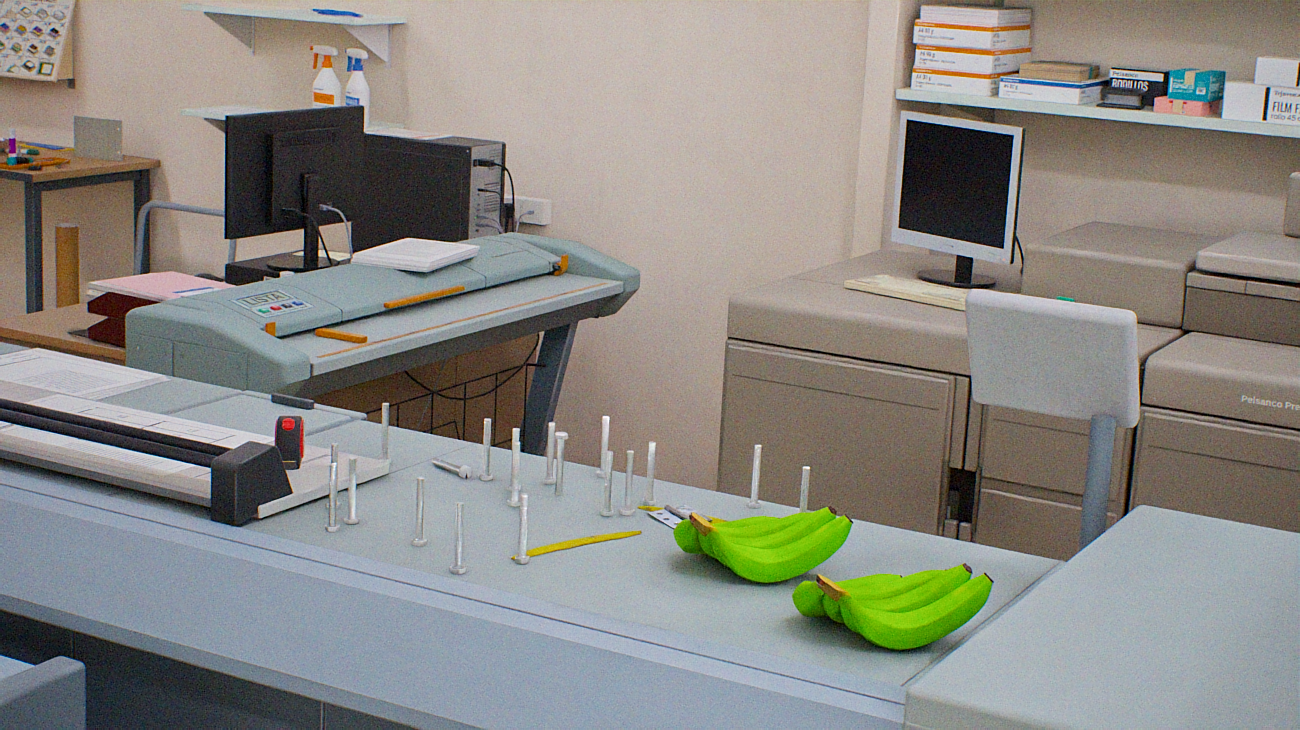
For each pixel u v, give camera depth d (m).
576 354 6.444
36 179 6.646
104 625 2.456
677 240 6.200
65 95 7.313
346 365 4.496
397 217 6.116
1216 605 2.183
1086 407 2.610
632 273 5.574
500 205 6.127
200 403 3.223
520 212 6.407
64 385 3.238
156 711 2.564
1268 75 4.960
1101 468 2.567
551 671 2.196
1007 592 2.506
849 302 4.668
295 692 2.325
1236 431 4.170
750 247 6.084
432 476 2.875
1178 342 4.410
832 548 2.474
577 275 5.591
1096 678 1.951
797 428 4.657
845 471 4.616
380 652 2.288
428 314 4.966
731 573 2.523
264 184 5.203
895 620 2.271
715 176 6.101
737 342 4.704
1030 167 5.625
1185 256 4.613
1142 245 4.741
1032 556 2.655
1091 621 2.111
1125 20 5.431
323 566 2.400
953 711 1.884
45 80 7.167
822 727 2.054
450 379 5.792
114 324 4.962
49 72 7.183
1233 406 4.171
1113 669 1.977
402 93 6.601
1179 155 5.421
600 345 6.395
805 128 5.933
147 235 7.178
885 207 5.477
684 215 6.174
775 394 4.670
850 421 4.589
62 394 3.130
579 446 6.496
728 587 2.470
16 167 6.713
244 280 5.320
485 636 2.244
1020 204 5.657
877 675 2.208
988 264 5.292
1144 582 2.247
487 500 2.775
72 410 3.038
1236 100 5.010
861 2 5.785
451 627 2.265
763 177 6.025
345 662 2.301
